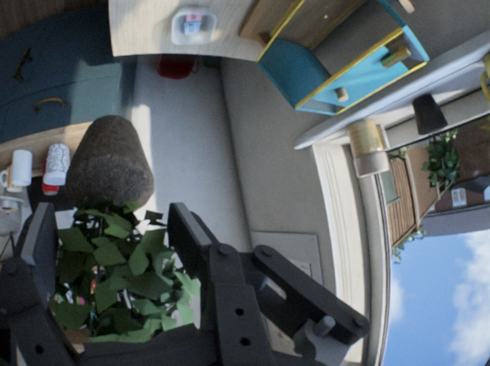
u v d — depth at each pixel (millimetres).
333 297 63
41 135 321
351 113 347
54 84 347
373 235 535
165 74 876
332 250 486
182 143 924
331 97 264
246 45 386
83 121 391
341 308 57
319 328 51
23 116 287
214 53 395
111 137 114
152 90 899
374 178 539
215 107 1036
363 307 510
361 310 504
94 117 407
